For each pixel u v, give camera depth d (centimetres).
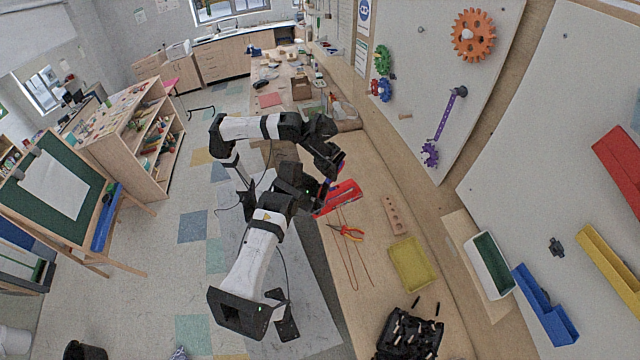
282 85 156.1
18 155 188.3
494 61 30.8
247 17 304.7
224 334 107.4
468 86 40.5
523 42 24.1
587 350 11.9
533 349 24.8
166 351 92.7
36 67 174.5
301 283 70.7
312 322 61.4
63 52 190.7
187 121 267.1
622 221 11.0
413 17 50.0
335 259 75.0
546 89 21.6
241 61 318.2
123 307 107.3
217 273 135.9
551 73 19.6
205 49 278.3
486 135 41.6
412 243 76.8
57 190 71.5
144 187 159.3
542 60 20.4
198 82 318.8
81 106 216.4
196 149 225.3
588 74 13.4
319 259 144.1
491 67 32.1
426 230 77.1
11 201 40.4
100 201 106.0
